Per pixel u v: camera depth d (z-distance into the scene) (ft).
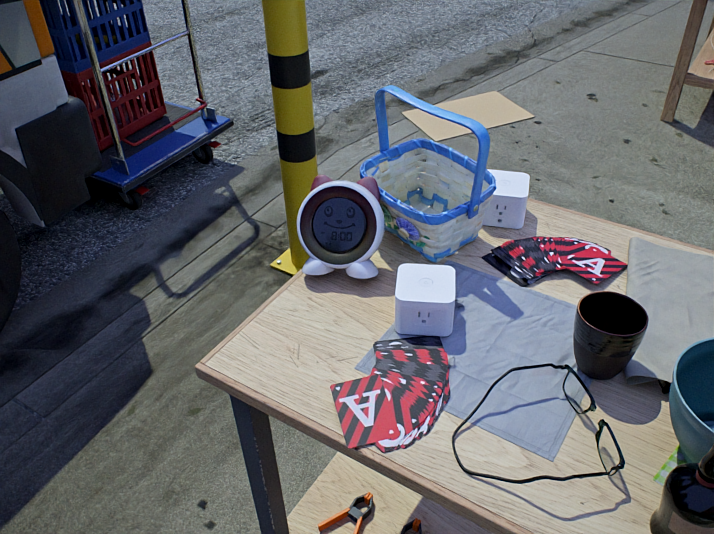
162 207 8.129
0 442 5.395
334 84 10.932
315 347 2.853
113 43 7.641
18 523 4.813
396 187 3.534
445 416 2.539
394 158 3.442
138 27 8.073
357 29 13.036
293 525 3.861
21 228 7.863
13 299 6.168
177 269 7.143
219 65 11.760
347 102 10.362
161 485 5.036
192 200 8.234
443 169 3.471
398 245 3.415
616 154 8.824
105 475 5.120
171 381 5.871
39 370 6.022
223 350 2.855
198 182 8.574
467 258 3.312
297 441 5.322
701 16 8.553
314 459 5.182
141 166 7.709
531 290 3.100
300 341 2.885
